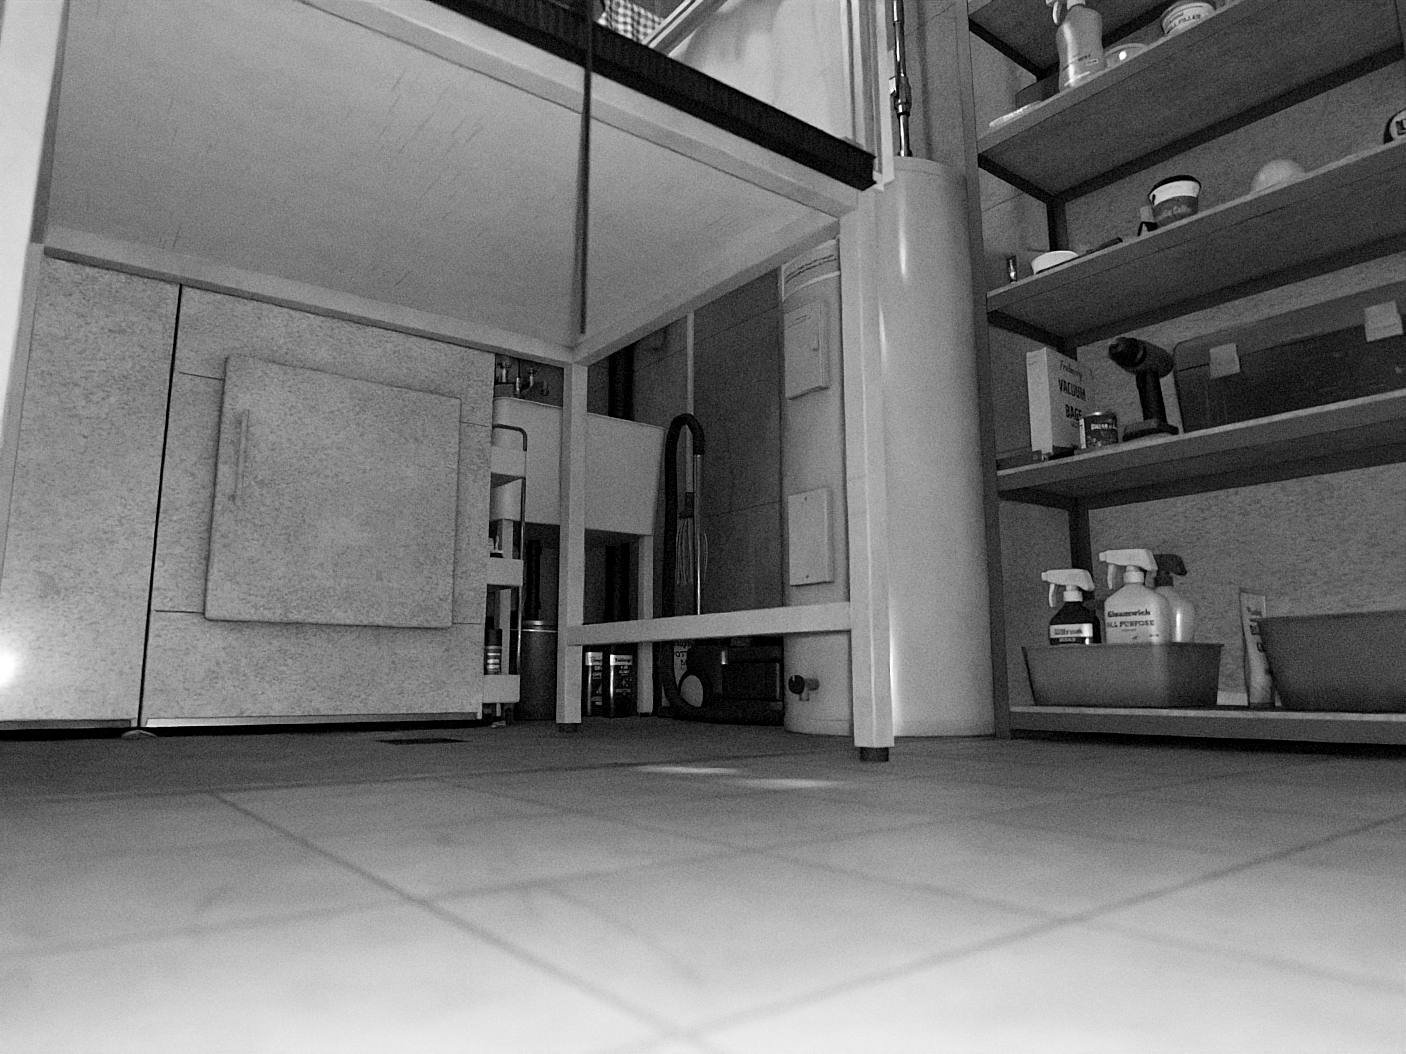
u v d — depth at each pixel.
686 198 1.415
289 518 1.856
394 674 1.975
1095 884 0.503
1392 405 1.254
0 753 1.322
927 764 1.211
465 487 2.132
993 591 1.734
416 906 0.458
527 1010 0.314
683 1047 0.283
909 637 1.767
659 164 1.320
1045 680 1.686
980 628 1.822
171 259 1.579
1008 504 2.120
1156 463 1.651
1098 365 1.979
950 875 0.530
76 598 1.637
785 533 1.988
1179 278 1.722
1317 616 1.318
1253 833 0.659
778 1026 0.300
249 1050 0.277
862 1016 0.309
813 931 0.414
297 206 1.432
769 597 2.736
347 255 1.602
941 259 1.916
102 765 1.163
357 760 1.264
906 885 0.505
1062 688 1.660
